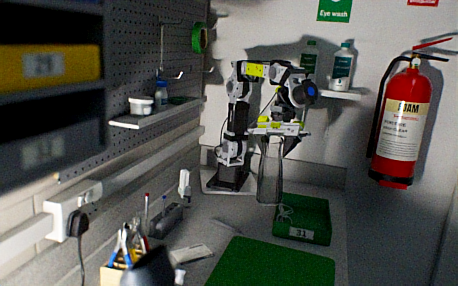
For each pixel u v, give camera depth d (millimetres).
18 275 743
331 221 1280
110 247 1019
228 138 1427
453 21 1343
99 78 603
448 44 1363
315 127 1556
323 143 1563
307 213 1308
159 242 1061
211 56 1608
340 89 1410
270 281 930
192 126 1605
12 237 704
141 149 1189
